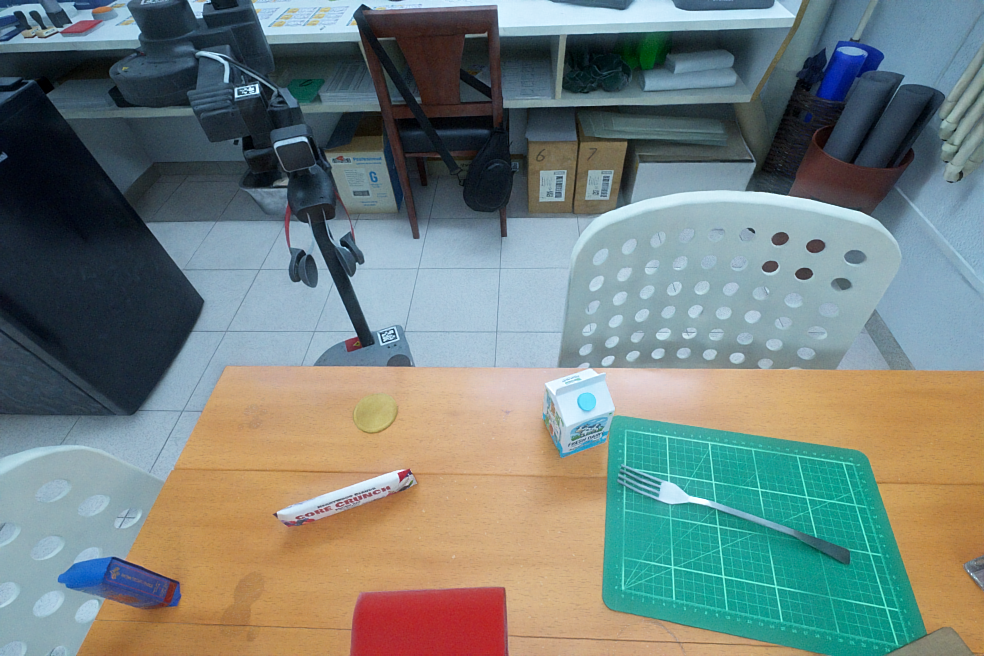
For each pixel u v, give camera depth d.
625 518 0.516
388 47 1.672
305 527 0.527
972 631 0.440
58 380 1.298
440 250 1.962
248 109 0.612
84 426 1.474
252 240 2.058
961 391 0.606
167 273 1.573
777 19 1.329
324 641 0.456
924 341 1.374
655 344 0.877
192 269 1.947
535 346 1.609
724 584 0.470
